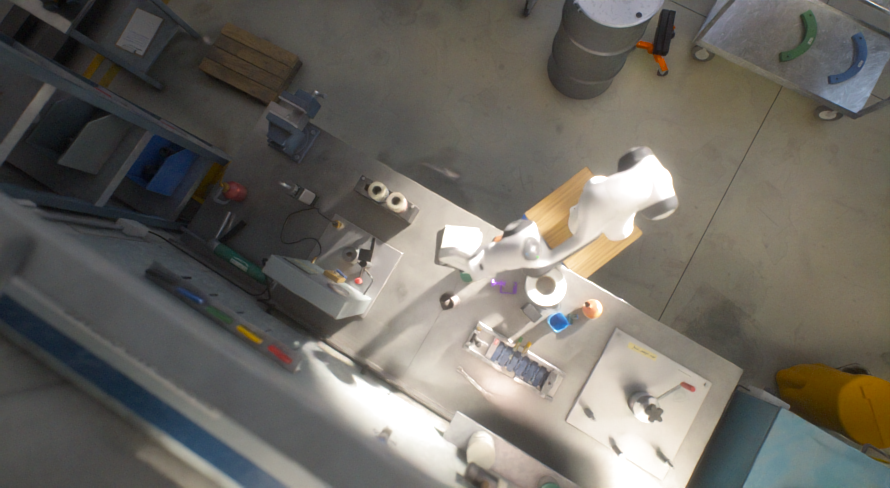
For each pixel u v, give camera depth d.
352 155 1.626
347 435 0.526
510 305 1.521
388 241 1.573
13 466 0.486
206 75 2.694
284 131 1.534
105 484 0.530
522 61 2.605
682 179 2.458
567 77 2.355
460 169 2.528
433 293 1.539
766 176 2.437
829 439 1.361
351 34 2.686
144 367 0.758
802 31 2.339
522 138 2.537
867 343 2.287
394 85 2.623
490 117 2.565
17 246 0.564
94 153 1.322
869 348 2.283
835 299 2.326
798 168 2.435
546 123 2.543
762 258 2.374
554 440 1.450
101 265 0.583
